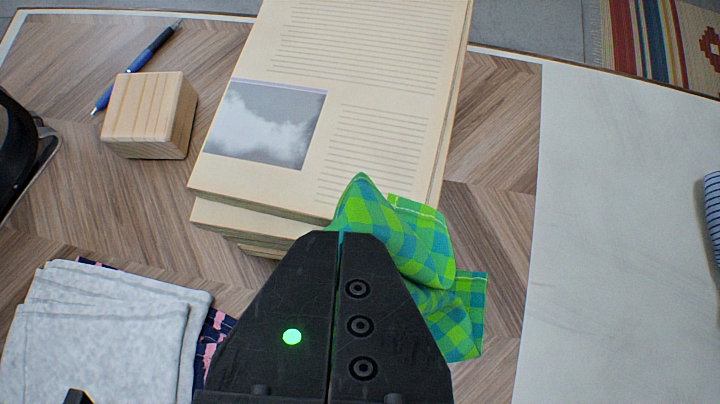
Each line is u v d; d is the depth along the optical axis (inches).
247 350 5.24
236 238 12.72
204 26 18.65
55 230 16.29
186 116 16.38
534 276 14.92
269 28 12.02
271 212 10.79
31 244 16.18
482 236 15.38
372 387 4.94
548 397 13.71
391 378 5.03
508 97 16.88
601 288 14.64
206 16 18.87
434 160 10.09
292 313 5.69
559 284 14.78
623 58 49.93
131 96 15.61
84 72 18.40
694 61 49.49
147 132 15.12
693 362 13.58
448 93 10.59
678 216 15.18
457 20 11.25
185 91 16.14
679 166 15.74
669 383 13.46
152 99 15.50
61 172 17.02
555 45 50.96
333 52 11.44
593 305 14.49
